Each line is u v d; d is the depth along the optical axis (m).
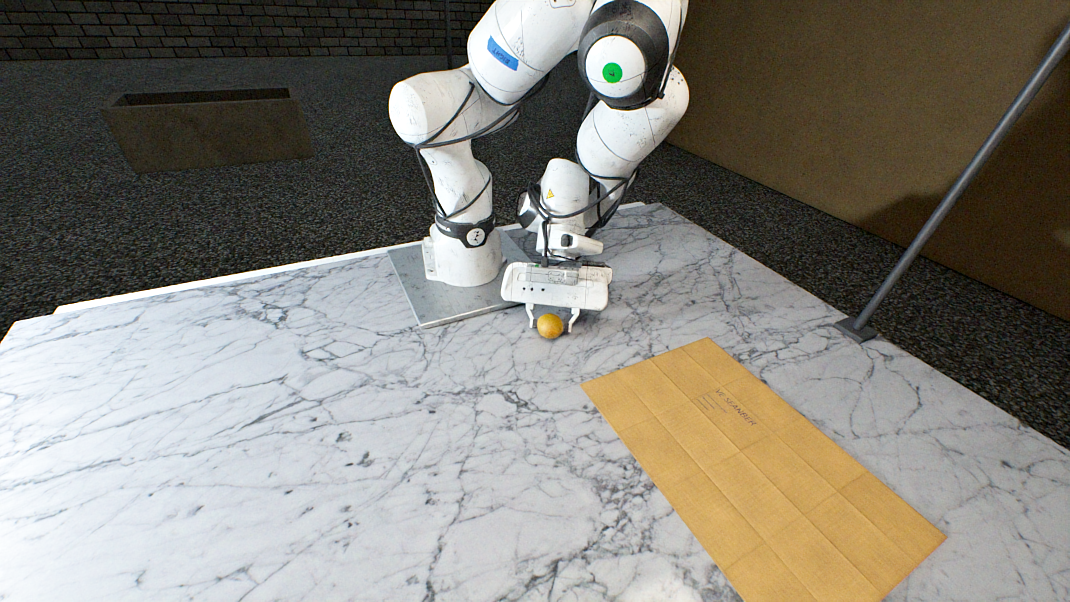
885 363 0.776
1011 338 2.343
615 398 0.668
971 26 2.541
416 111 0.614
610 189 0.726
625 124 0.572
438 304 0.817
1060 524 0.546
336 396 0.644
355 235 2.827
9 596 0.420
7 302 2.100
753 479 0.569
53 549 0.456
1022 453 0.632
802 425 0.647
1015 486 0.587
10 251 2.454
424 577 0.458
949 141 2.765
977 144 2.651
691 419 0.644
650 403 0.664
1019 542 0.524
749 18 3.732
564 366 0.723
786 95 3.620
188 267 2.427
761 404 0.676
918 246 0.710
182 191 3.211
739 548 0.497
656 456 0.589
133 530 0.477
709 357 0.756
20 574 0.436
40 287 2.208
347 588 0.445
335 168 3.749
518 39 0.521
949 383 0.743
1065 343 2.336
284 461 0.555
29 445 0.550
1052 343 2.329
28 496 0.499
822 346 0.804
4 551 0.452
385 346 0.736
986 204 2.684
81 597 0.424
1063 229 2.420
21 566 0.442
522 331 0.788
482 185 0.762
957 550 0.512
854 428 0.652
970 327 2.403
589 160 0.645
